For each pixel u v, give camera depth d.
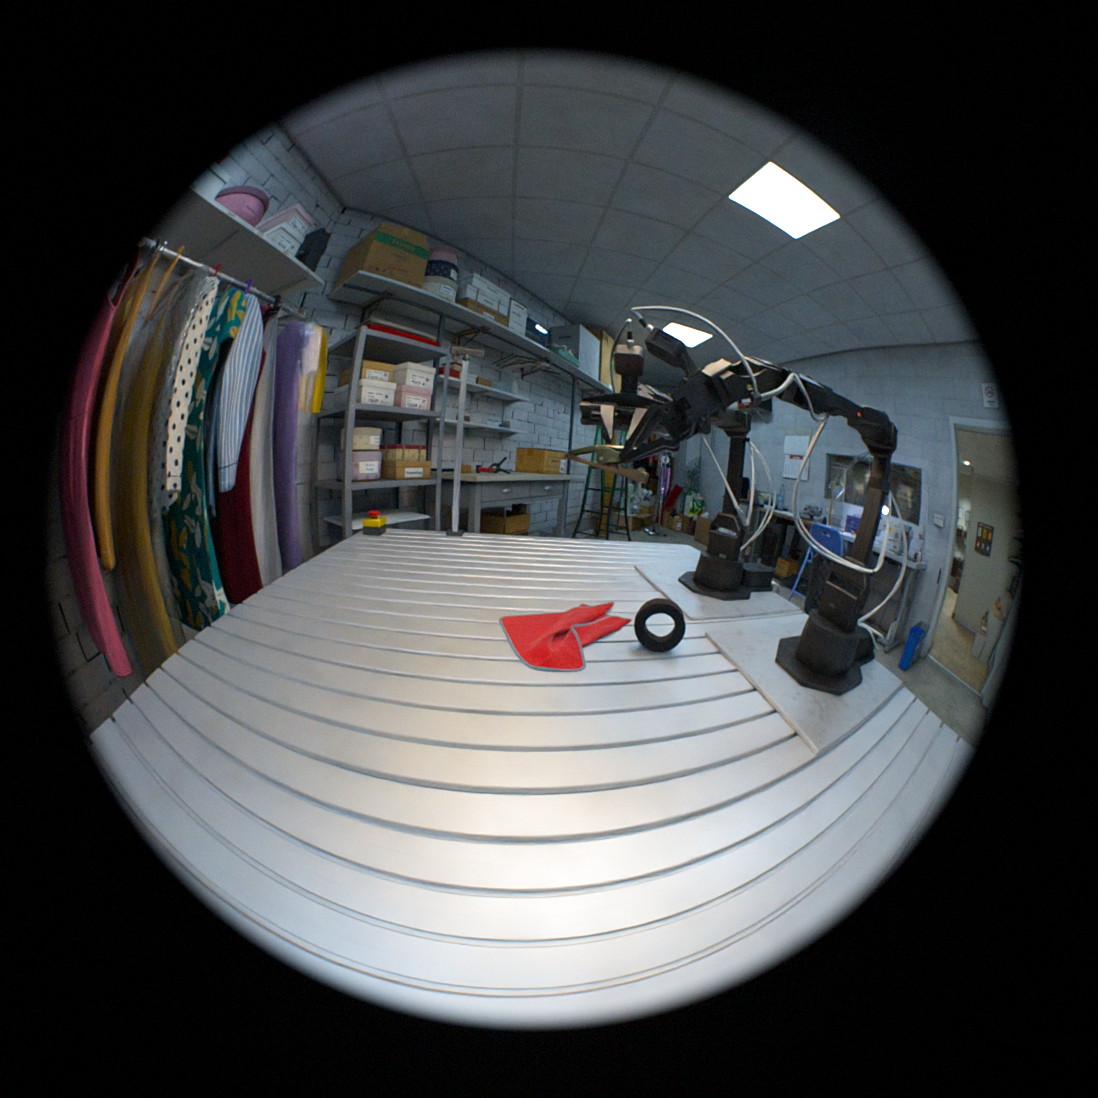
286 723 0.268
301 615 0.523
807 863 0.074
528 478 2.389
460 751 0.299
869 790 0.111
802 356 2.775
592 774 0.278
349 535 1.477
